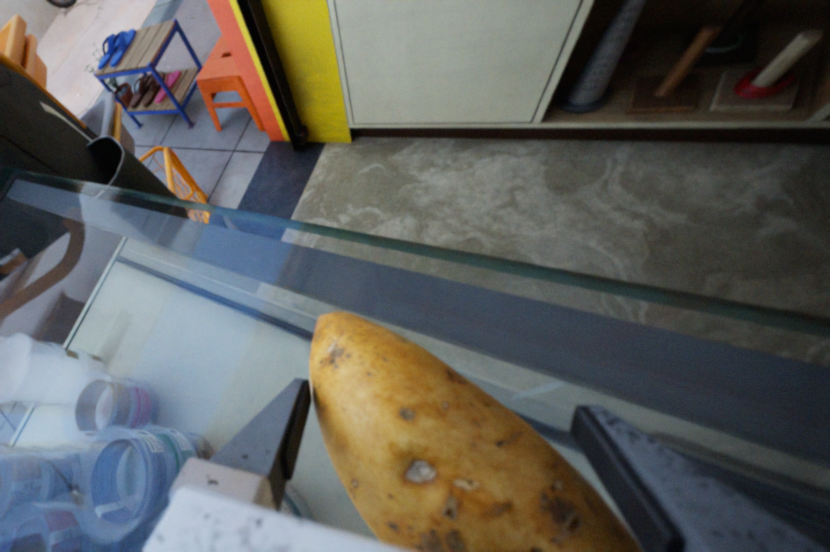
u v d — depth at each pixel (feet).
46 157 1.748
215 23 7.266
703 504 0.172
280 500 0.270
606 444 0.219
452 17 2.602
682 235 2.526
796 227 2.262
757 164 2.467
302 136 4.419
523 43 2.542
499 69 2.779
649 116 2.640
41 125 1.842
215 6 3.463
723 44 2.518
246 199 4.889
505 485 0.228
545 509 0.219
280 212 4.496
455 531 0.229
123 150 2.052
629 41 2.908
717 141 2.612
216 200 5.190
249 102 4.875
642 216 2.681
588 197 2.903
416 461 0.253
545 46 2.496
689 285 2.411
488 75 2.860
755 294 2.243
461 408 0.260
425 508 0.240
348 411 0.293
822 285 2.119
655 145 2.807
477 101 3.106
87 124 3.595
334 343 0.353
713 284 2.355
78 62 10.609
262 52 3.611
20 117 1.706
